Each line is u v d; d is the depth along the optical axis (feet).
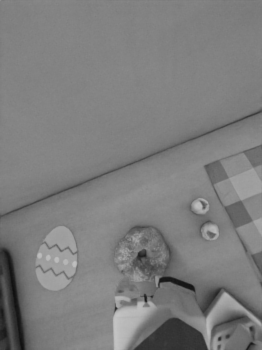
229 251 0.990
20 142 0.656
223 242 1.005
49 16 0.347
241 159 1.070
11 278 1.204
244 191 1.032
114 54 0.463
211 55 0.574
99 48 0.435
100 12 0.368
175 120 0.887
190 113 0.872
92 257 1.129
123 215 1.149
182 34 0.474
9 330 1.047
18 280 1.191
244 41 0.567
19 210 1.306
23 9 0.326
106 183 1.219
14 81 0.441
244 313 0.869
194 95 0.745
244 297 0.932
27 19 0.340
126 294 0.488
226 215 1.032
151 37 0.453
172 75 0.599
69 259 1.149
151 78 0.581
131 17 0.396
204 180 1.099
